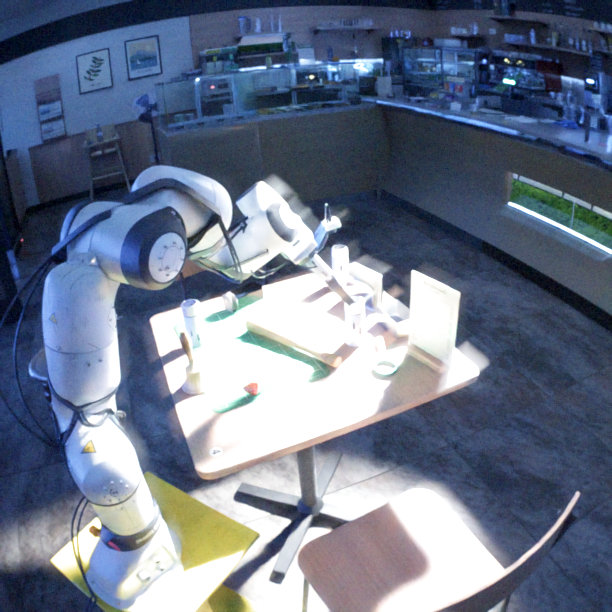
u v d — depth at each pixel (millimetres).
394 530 1119
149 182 683
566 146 2425
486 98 3496
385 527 1129
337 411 1071
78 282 598
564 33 4290
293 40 5870
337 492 1776
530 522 1551
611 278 2504
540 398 2111
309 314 1434
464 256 3462
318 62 6159
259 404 1108
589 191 2506
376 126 4330
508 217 3260
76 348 616
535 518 1561
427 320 1162
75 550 828
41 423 2178
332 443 1999
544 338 2515
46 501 1755
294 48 5701
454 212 3764
